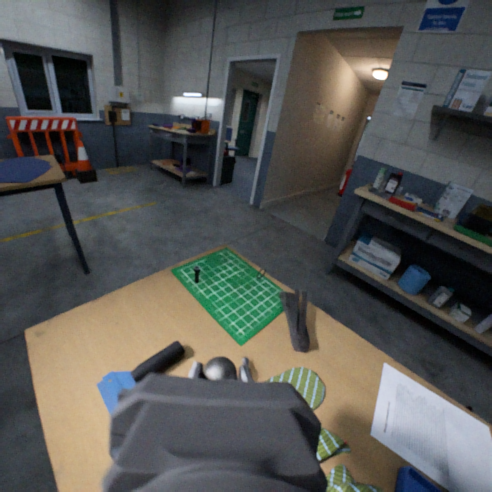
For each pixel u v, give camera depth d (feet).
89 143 10.969
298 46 6.546
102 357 1.122
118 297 1.528
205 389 0.346
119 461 0.182
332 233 8.091
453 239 3.863
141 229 7.043
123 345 1.219
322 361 1.355
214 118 10.302
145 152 13.948
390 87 5.102
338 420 1.032
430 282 5.716
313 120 9.885
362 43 6.958
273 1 6.203
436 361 4.192
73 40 7.969
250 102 19.226
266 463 0.196
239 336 1.439
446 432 0.987
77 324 1.258
